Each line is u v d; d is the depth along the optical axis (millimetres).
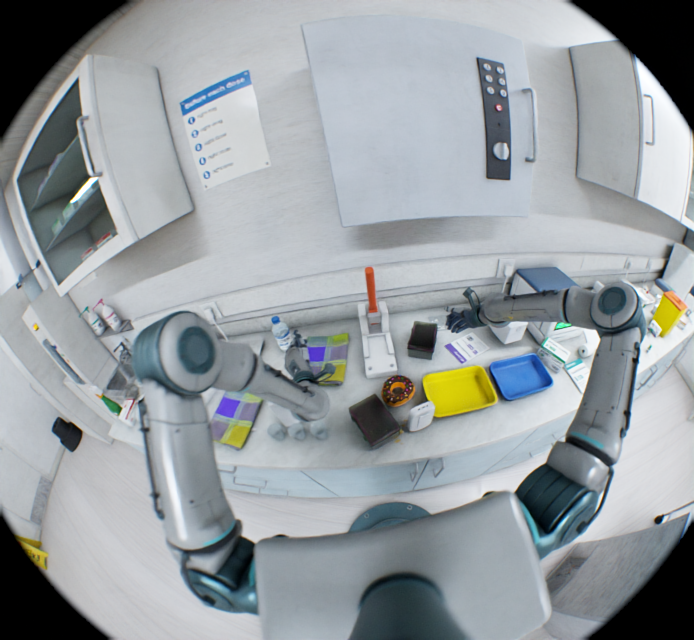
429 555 119
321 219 720
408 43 205
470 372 662
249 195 645
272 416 673
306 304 947
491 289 887
